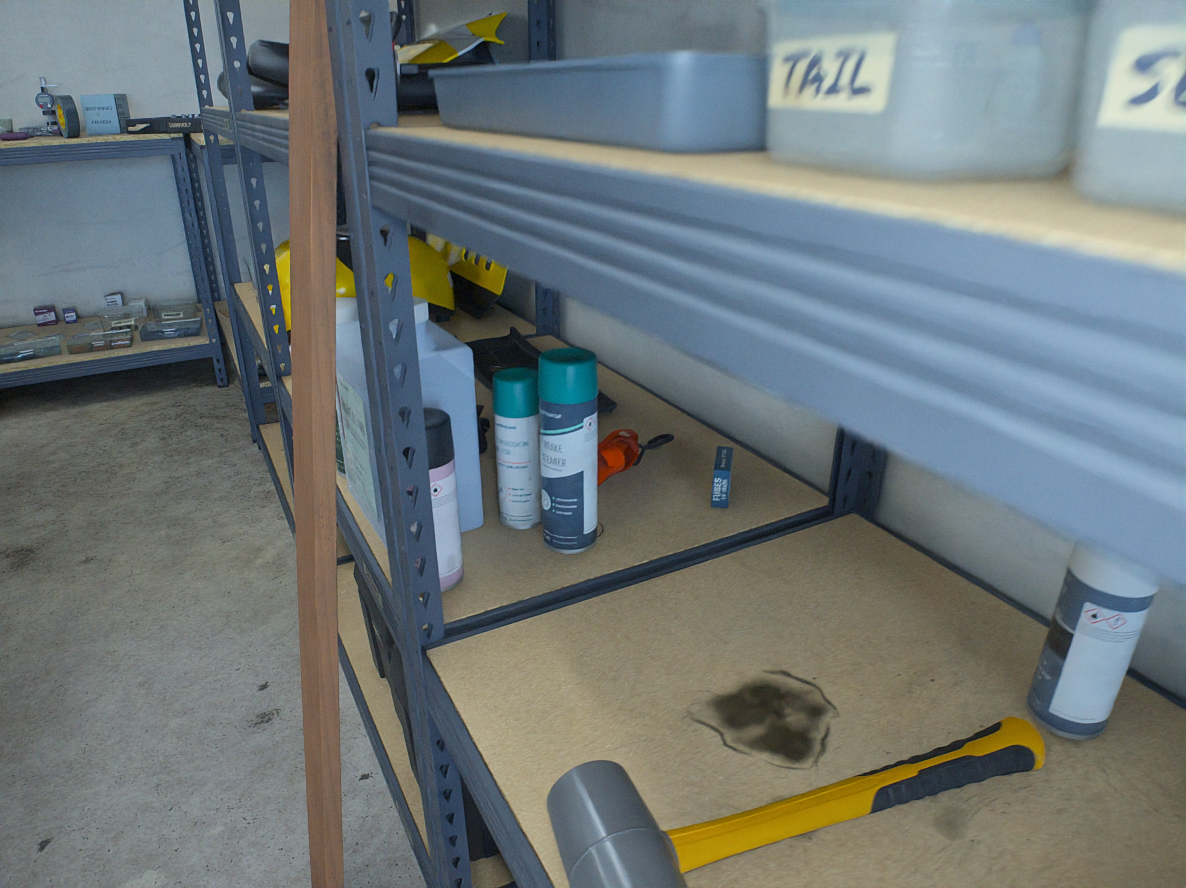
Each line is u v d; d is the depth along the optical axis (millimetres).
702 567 895
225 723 1348
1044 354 142
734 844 520
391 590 853
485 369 1506
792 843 562
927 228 159
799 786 610
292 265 722
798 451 1125
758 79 312
